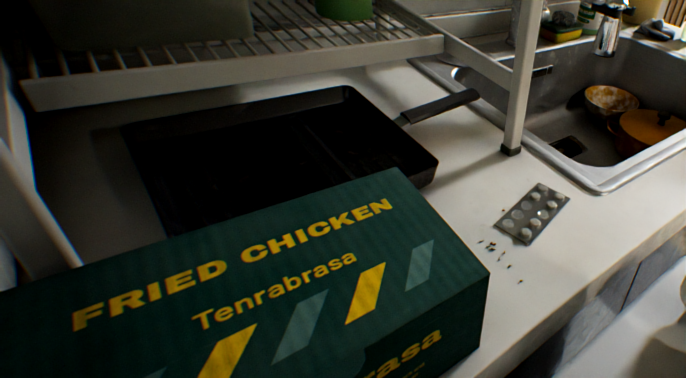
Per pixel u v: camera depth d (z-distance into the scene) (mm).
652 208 500
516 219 449
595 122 1050
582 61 1020
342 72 684
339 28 712
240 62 435
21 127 333
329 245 286
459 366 316
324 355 228
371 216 312
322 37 541
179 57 597
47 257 277
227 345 228
